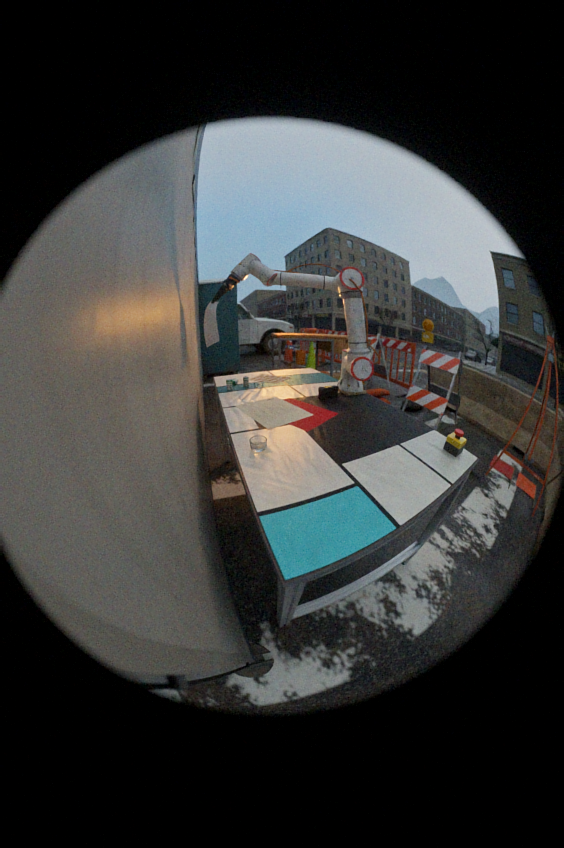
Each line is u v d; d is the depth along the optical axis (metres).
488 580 0.357
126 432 0.164
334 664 0.340
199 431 1.166
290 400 1.010
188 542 0.305
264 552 0.988
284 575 0.275
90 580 0.050
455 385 2.578
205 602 0.240
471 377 2.220
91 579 0.052
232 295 3.957
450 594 0.458
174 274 0.468
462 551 0.671
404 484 0.446
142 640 0.052
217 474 1.626
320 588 0.756
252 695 0.195
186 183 0.348
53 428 0.061
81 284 0.071
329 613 0.614
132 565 0.103
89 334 0.096
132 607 0.071
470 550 0.643
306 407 0.927
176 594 0.155
